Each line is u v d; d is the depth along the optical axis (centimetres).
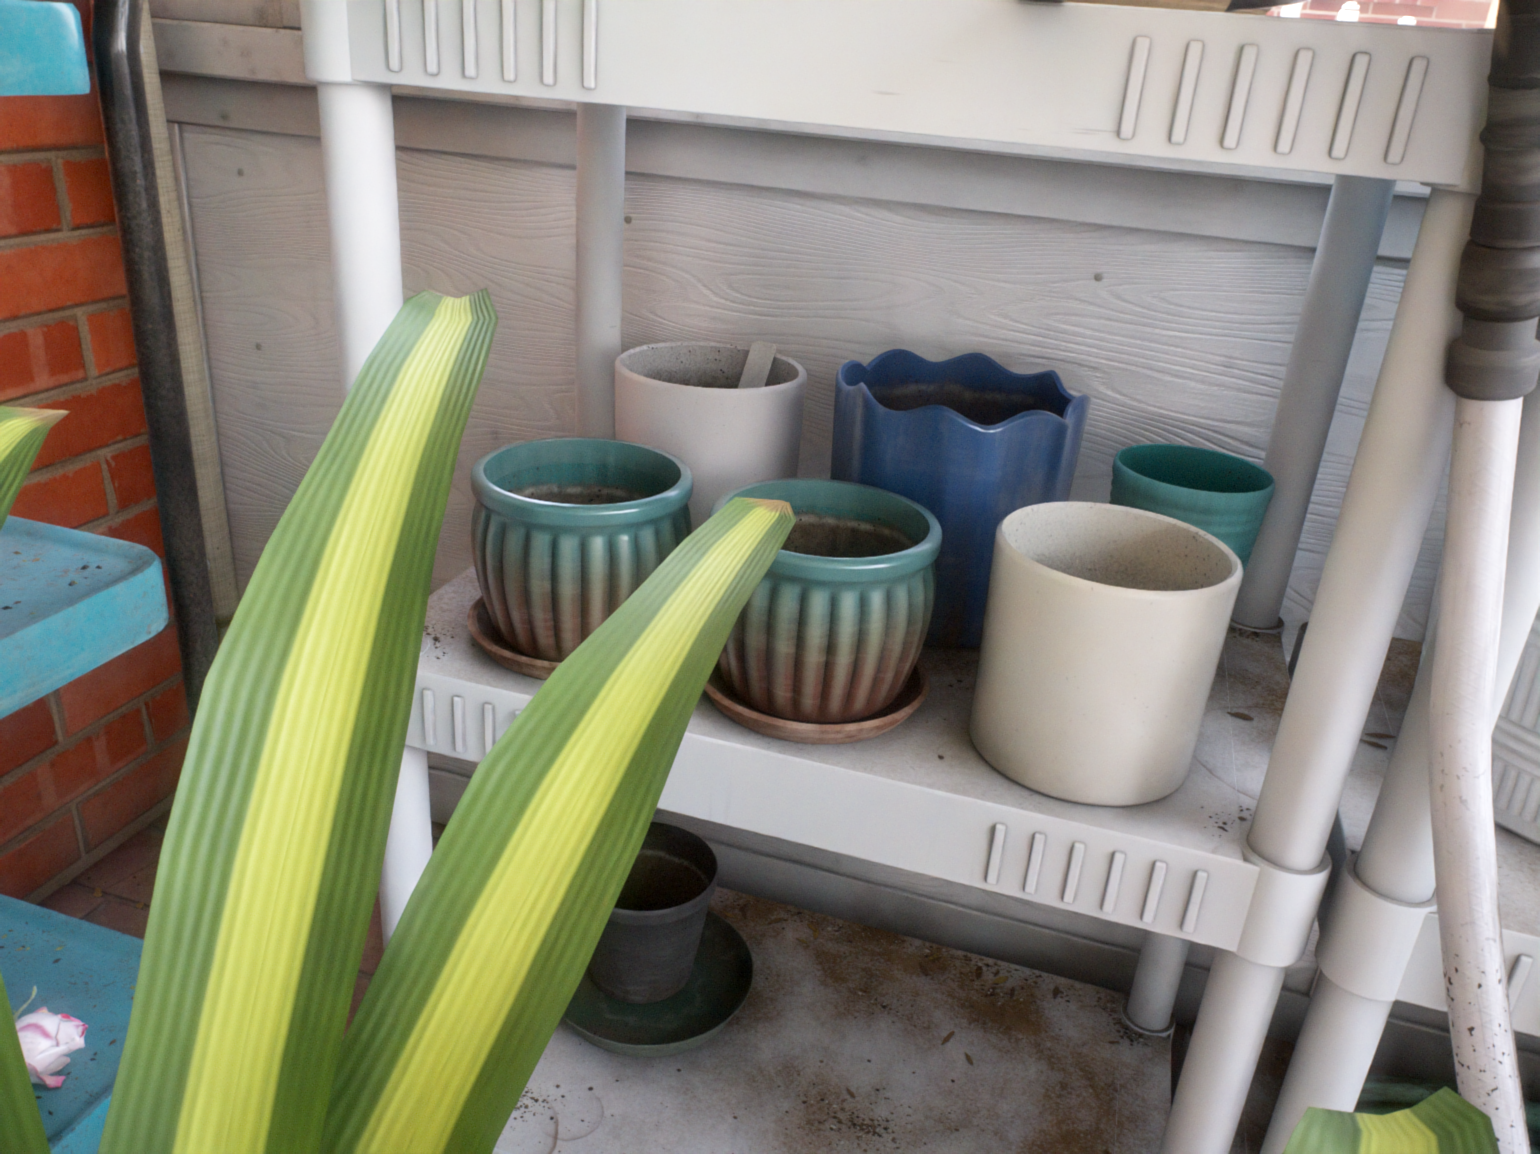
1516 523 52.5
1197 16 49.3
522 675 75.2
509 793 36.7
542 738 37.6
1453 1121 32.4
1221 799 68.0
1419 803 58.5
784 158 97.9
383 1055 34.7
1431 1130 32.5
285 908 35.4
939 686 77.8
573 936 34.6
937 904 120.6
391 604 38.3
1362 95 48.6
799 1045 101.3
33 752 116.6
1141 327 95.0
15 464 37.2
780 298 103.1
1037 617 63.6
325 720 37.1
